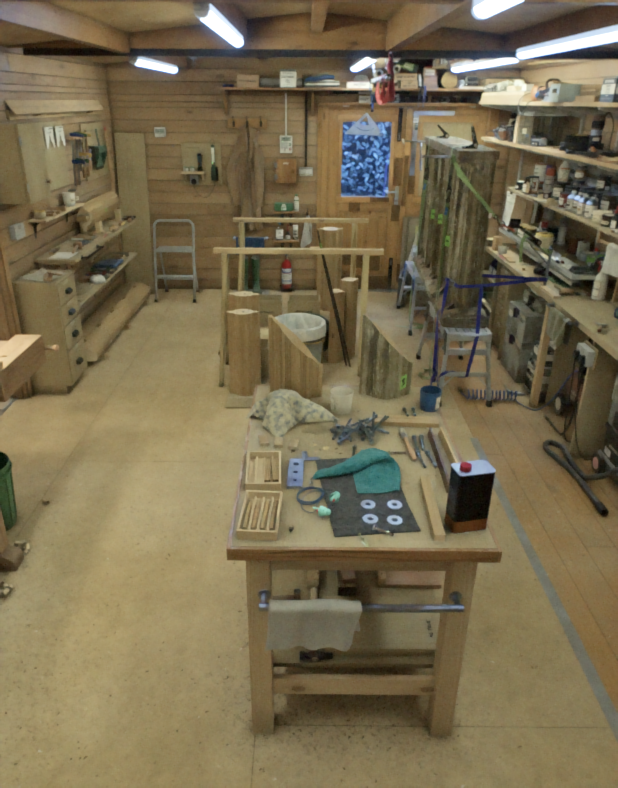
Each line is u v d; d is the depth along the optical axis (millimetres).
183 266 6918
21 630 2503
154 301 6578
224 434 3976
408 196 6582
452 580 1815
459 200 4055
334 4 3618
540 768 1997
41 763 2003
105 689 2255
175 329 5782
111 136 6306
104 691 2247
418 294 6430
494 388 4637
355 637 2117
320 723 2137
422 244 5835
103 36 3549
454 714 2171
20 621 2546
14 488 3412
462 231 4100
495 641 2466
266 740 2079
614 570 2844
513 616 2586
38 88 4574
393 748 2056
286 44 4072
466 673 2327
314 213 6669
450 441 2263
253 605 1859
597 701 2222
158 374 4836
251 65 6078
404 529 1790
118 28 3818
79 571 2817
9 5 2422
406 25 3235
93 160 5566
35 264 4545
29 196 3934
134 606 2625
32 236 4491
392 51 4083
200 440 3904
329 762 2011
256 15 3878
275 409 2331
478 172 3915
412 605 1789
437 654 1992
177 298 6682
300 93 6180
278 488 1964
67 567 2840
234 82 6142
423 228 5774
